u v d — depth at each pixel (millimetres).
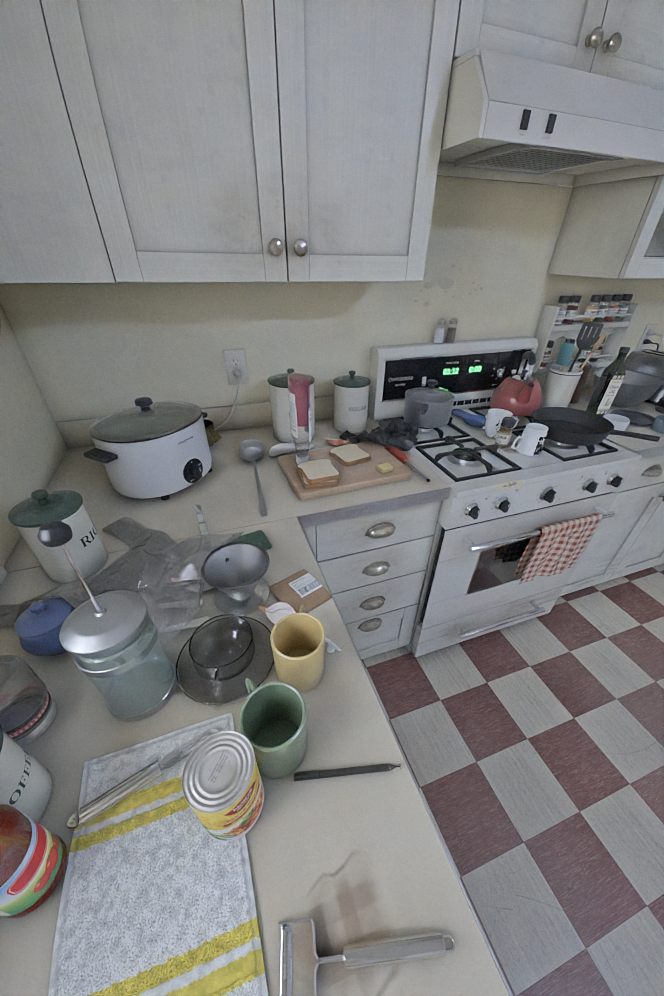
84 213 725
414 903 388
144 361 1179
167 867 404
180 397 1275
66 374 1130
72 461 1158
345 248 915
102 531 878
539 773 1279
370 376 1453
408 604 1395
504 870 1078
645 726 1414
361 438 1247
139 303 1092
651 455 1335
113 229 750
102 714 537
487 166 1127
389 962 346
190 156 734
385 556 1187
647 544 1833
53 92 628
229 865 406
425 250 973
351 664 606
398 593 1331
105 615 454
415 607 1424
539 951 952
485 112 746
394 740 515
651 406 1670
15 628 572
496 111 751
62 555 702
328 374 1408
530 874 1072
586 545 1374
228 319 1192
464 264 1351
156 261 801
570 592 1832
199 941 361
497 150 965
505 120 765
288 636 590
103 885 391
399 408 1512
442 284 1364
